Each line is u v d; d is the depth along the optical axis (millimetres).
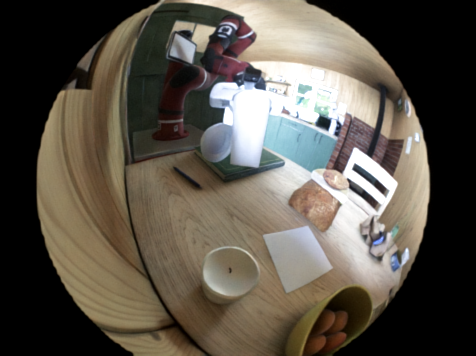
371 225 248
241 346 79
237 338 92
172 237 215
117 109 260
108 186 129
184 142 580
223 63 329
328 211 269
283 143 2408
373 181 1203
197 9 270
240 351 70
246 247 227
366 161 517
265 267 197
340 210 357
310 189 324
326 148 1796
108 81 100
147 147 493
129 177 320
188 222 250
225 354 64
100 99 86
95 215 66
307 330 55
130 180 311
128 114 645
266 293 158
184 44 355
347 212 353
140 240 191
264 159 499
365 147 1557
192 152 506
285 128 2272
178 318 105
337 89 1569
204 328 101
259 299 149
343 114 1708
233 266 120
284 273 187
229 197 331
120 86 257
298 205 317
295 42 1045
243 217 285
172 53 333
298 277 180
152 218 236
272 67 2394
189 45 391
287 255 217
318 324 68
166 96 468
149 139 572
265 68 2539
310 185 357
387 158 1030
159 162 411
